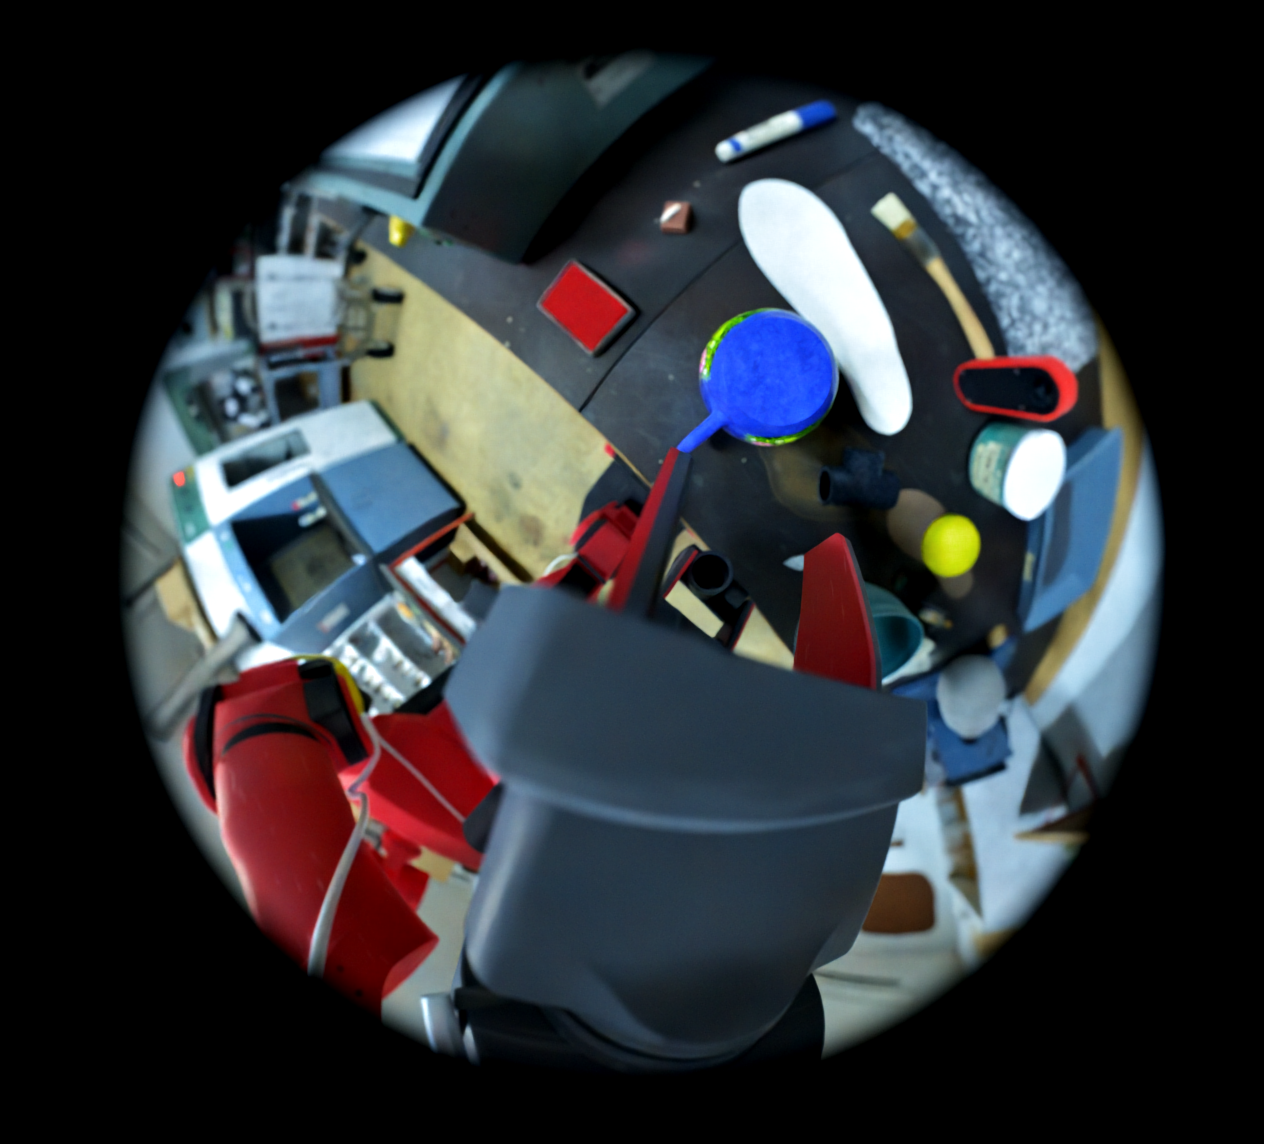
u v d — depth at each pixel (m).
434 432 1.319
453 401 1.135
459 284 0.154
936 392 0.107
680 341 0.176
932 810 0.890
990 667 0.133
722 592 0.204
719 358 0.102
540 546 1.670
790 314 0.075
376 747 0.107
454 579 1.825
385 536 1.057
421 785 0.169
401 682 1.176
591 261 0.135
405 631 1.354
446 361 0.965
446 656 1.227
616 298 0.157
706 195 0.071
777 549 0.276
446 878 0.588
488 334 0.203
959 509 0.151
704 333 0.165
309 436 0.729
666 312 0.160
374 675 0.994
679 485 0.060
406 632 1.357
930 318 0.070
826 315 0.115
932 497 0.163
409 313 0.750
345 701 0.090
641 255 0.126
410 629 1.389
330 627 0.818
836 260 0.078
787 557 0.277
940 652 0.259
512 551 1.808
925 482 0.160
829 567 0.075
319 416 0.793
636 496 1.049
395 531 1.116
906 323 0.086
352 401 1.306
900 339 0.099
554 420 1.089
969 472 0.124
